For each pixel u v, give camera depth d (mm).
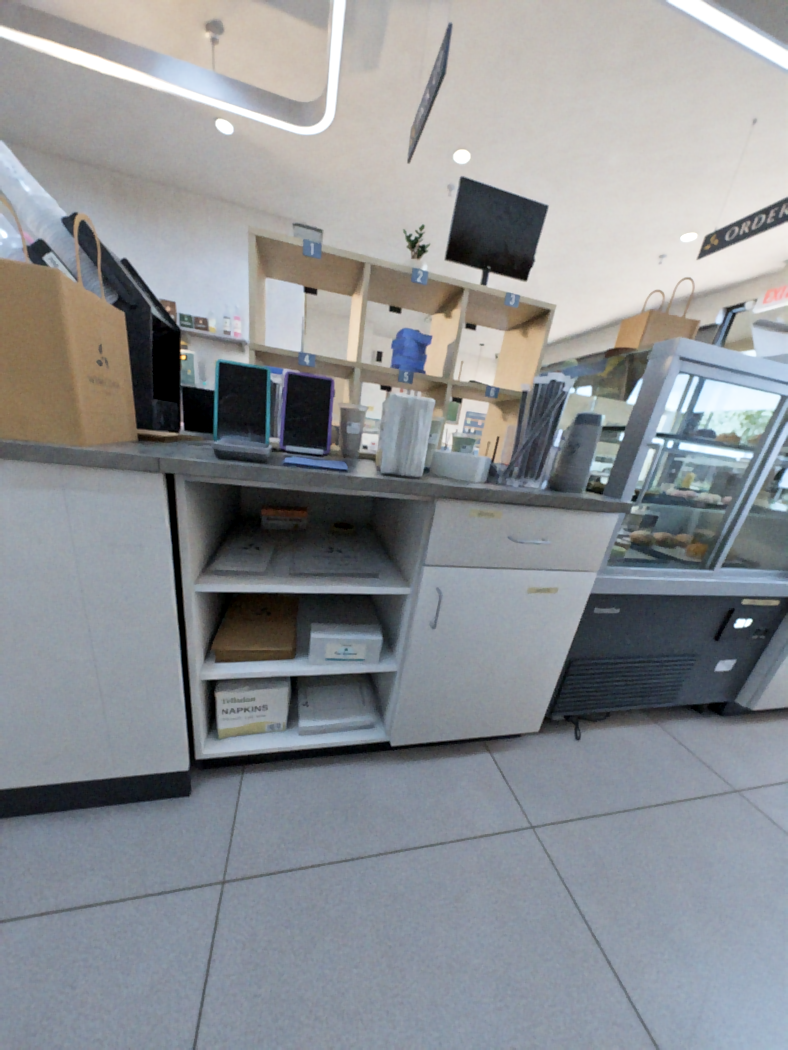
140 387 932
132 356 905
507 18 1542
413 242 1087
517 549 842
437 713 986
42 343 541
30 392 559
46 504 589
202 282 3291
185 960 623
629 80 1726
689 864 882
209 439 1103
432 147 2268
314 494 1313
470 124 2072
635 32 1533
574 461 890
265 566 829
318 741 962
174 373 1128
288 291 3458
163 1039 543
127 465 585
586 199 2545
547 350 6065
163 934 651
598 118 1936
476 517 786
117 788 831
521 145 2169
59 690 713
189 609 740
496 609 895
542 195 2562
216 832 820
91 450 566
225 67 1921
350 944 669
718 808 1042
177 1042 542
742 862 902
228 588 754
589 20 1512
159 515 634
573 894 790
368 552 1030
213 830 823
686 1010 641
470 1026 592
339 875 770
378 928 695
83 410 591
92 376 617
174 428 1142
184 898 702
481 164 2353
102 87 2143
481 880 794
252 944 653
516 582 877
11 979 580
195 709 832
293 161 2545
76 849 756
